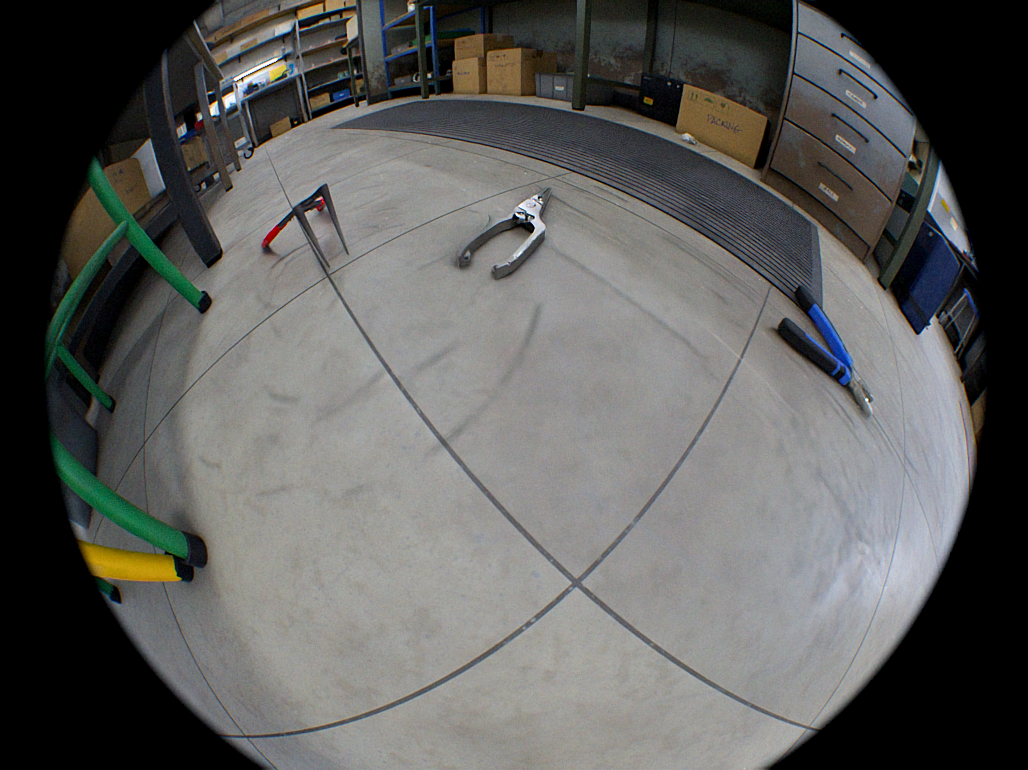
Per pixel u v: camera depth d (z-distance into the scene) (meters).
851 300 0.288
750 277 0.277
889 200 0.229
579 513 0.151
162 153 0.115
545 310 0.234
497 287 0.248
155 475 0.127
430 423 0.181
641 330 0.224
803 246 0.359
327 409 0.184
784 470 0.153
